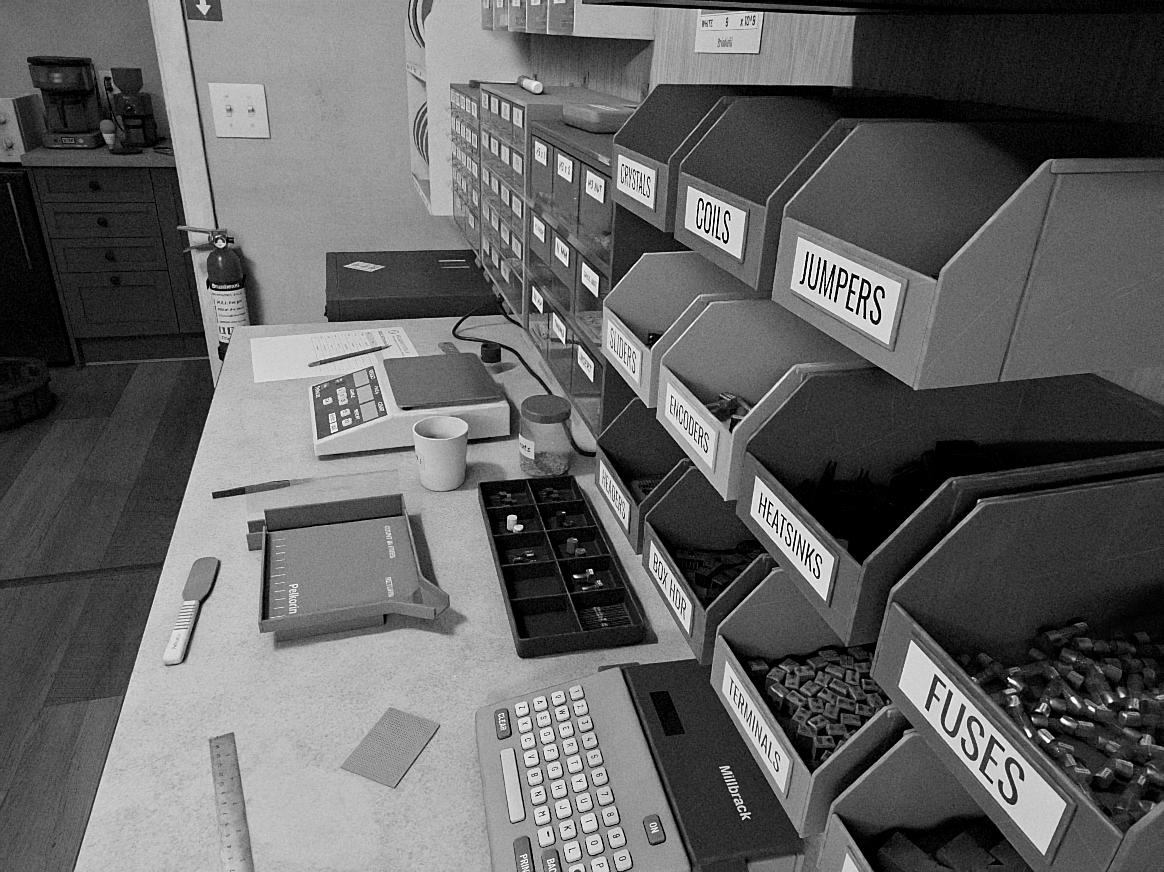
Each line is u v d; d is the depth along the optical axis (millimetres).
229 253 1882
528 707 663
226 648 761
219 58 1772
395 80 1885
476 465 1101
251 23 1759
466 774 645
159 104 3686
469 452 1133
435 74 1468
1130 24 372
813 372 407
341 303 1605
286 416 1209
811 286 329
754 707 411
